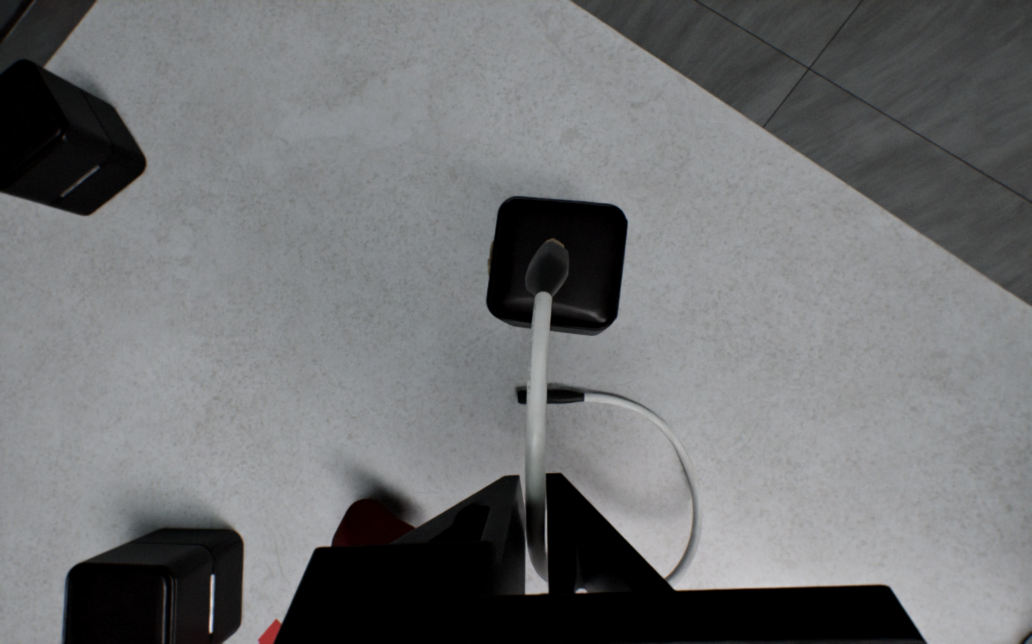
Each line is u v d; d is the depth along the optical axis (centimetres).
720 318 27.8
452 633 6.5
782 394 27.0
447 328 29.8
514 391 29.0
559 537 10.4
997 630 24.7
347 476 29.8
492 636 6.4
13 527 32.5
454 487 28.9
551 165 29.9
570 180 29.7
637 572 9.5
